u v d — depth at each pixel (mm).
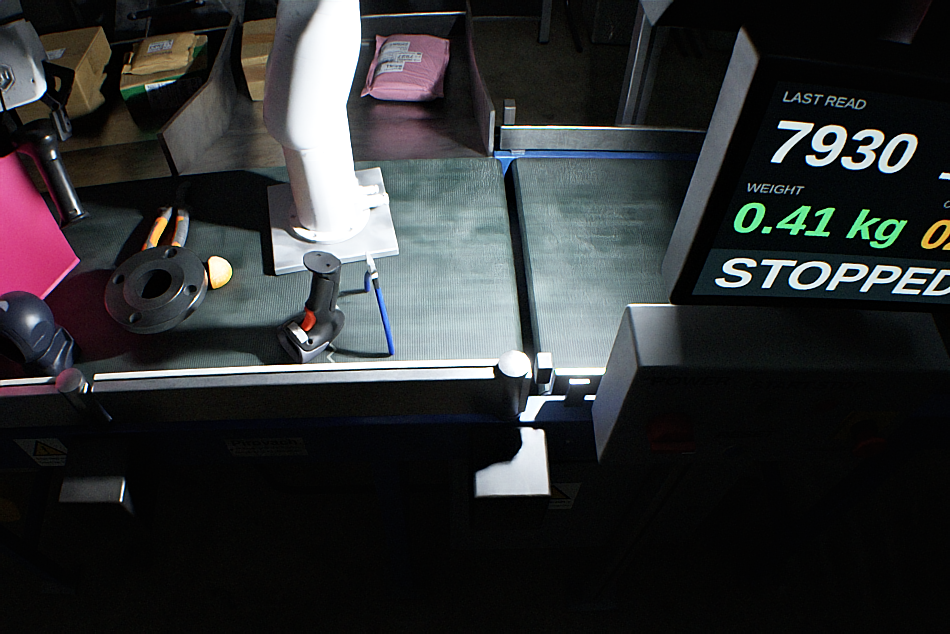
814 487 1717
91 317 1075
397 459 1057
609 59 2512
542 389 974
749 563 1638
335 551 1730
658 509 1121
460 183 1147
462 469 1121
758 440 744
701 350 631
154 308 993
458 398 911
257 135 1445
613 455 780
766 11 423
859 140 413
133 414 950
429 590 1674
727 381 639
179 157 1214
